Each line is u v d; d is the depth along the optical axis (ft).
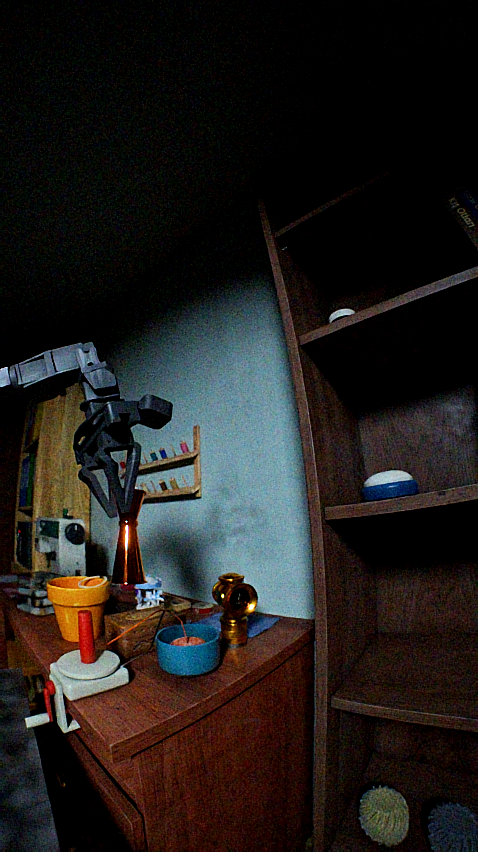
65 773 0.923
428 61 1.115
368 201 1.473
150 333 4.739
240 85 2.237
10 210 3.466
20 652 2.765
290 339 1.546
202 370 3.609
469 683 0.798
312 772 1.485
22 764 0.637
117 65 1.902
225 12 1.497
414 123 1.444
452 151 1.026
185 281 4.360
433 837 0.581
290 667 1.617
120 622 1.605
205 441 3.325
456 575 1.390
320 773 0.842
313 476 1.310
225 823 0.859
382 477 1.302
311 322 1.837
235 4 1.430
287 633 1.801
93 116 2.430
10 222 3.680
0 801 0.467
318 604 1.143
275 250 1.751
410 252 1.838
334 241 1.830
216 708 1.111
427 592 1.484
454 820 0.602
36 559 3.997
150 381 4.401
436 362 1.694
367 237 1.762
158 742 0.846
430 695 0.815
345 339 1.480
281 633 1.813
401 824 0.673
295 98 2.360
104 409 1.001
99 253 4.752
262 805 1.058
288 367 2.749
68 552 2.969
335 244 1.857
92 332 6.949
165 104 2.426
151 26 1.577
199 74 2.101
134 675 1.249
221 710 1.127
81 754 0.965
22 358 7.829
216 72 2.086
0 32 1.338
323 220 1.661
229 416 3.150
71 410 5.154
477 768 0.871
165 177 3.472
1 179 2.923
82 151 2.864
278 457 2.639
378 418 1.987
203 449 3.321
